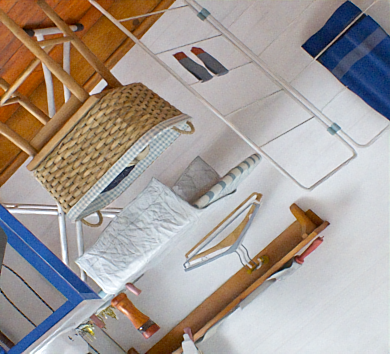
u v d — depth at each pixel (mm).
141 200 3532
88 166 3224
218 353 4200
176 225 3511
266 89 3894
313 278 3994
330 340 4025
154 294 4240
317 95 3834
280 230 3997
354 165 3844
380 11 3691
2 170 4335
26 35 3196
